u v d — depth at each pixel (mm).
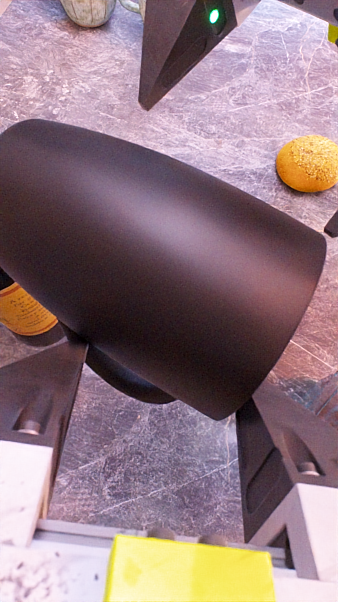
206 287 118
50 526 92
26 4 578
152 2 177
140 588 64
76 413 360
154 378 138
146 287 120
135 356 133
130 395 202
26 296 281
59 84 518
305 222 448
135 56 543
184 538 96
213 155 481
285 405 136
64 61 535
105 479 340
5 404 104
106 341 135
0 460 86
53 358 133
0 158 132
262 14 587
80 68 531
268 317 117
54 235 125
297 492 96
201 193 129
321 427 128
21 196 128
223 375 123
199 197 127
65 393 115
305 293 119
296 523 94
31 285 139
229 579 68
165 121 499
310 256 126
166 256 119
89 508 331
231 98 519
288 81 534
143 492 337
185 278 118
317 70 544
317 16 181
